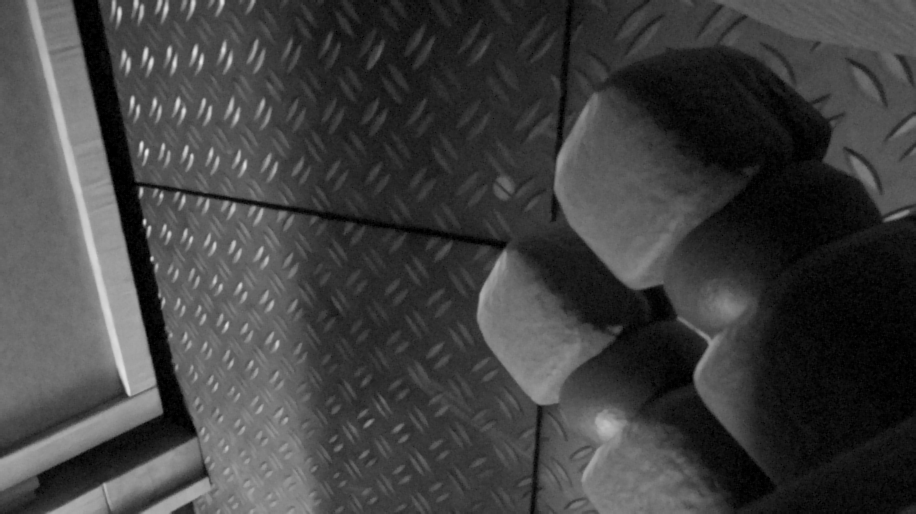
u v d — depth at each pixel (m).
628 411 0.078
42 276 0.835
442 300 0.563
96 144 0.798
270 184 0.664
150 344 0.991
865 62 0.322
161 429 1.019
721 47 0.067
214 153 0.709
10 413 0.875
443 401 0.607
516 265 0.083
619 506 0.080
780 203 0.060
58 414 0.908
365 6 0.509
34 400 0.885
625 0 0.384
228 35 0.627
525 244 0.083
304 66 0.575
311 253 0.659
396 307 0.605
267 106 0.625
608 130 0.067
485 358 0.554
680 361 0.076
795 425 0.060
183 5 0.656
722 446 0.070
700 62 0.065
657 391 0.076
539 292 0.081
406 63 0.502
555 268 0.080
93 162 0.804
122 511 0.969
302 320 0.710
